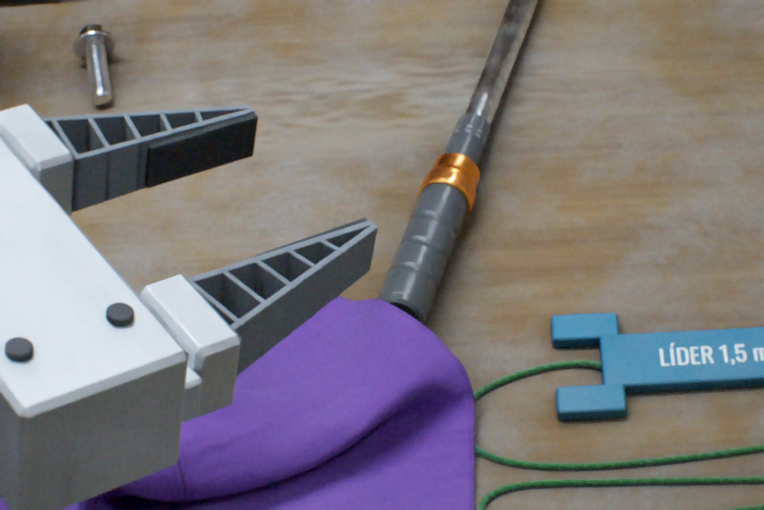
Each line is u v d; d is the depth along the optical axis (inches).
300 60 40.62
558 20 40.92
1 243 15.09
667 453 32.64
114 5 42.48
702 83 39.19
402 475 32.64
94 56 40.27
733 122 38.31
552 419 33.37
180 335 14.98
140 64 40.95
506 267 35.99
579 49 40.21
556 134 38.43
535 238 36.46
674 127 38.32
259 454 31.81
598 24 40.74
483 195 37.37
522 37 39.93
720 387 33.46
